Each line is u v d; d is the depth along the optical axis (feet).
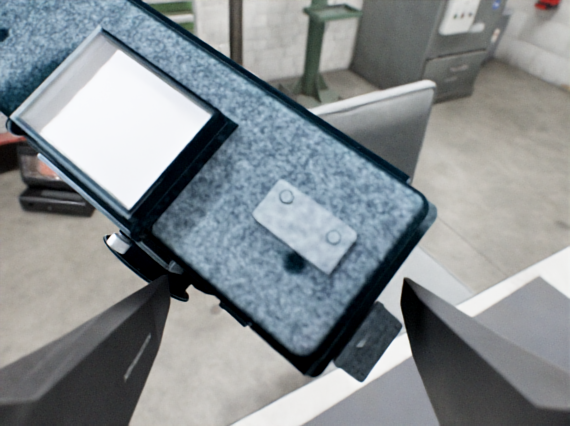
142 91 0.376
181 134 0.359
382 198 0.335
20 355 4.243
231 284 0.330
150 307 0.355
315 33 8.164
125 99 0.376
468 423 0.289
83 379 0.267
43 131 0.377
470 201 6.696
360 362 0.353
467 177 7.207
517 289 2.151
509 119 8.984
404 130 2.984
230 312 0.422
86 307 4.719
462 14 7.795
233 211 0.346
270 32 8.903
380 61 9.402
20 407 0.215
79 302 4.763
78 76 0.389
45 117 0.380
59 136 0.373
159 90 0.374
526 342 1.913
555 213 6.609
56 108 0.382
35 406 0.225
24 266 5.100
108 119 0.372
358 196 0.337
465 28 8.091
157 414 3.896
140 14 0.414
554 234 6.223
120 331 0.308
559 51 10.328
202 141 0.350
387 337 0.361
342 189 0.341
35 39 0.421
